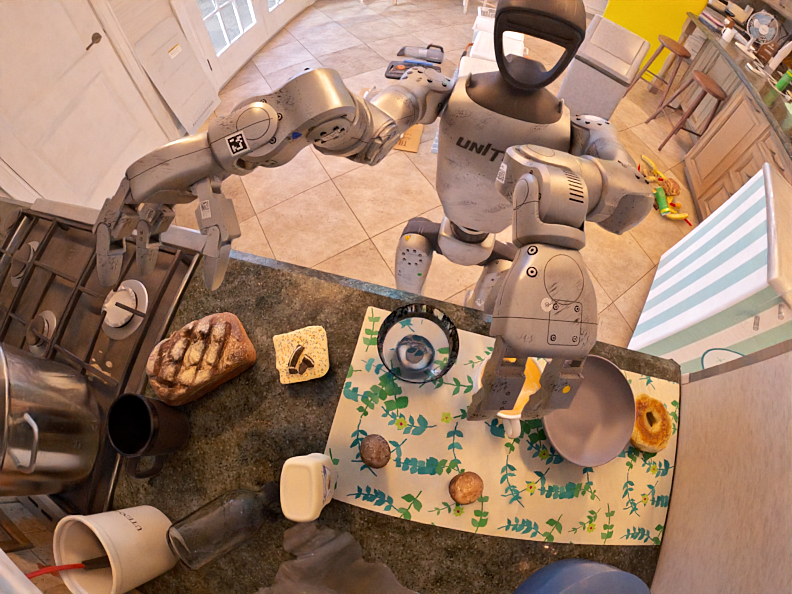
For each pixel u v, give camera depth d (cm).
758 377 31.2
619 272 159.5
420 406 48.6
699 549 30.1
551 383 25.5
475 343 52.2
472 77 45.2
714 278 92.2
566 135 43.1
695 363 104.6
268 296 55.2
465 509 42.8
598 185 27.3
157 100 164.1
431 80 43.3
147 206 27.5
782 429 24.4
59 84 97.7
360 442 46.6
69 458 34.1
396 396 49.2
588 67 141.7
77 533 28.6
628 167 29.7
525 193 24.1
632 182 27.7
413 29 253.6
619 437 42.9
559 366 24.7
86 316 54.4
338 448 46.2
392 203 173.5
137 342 48.0
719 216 106.9
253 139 22.4
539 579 35.2
